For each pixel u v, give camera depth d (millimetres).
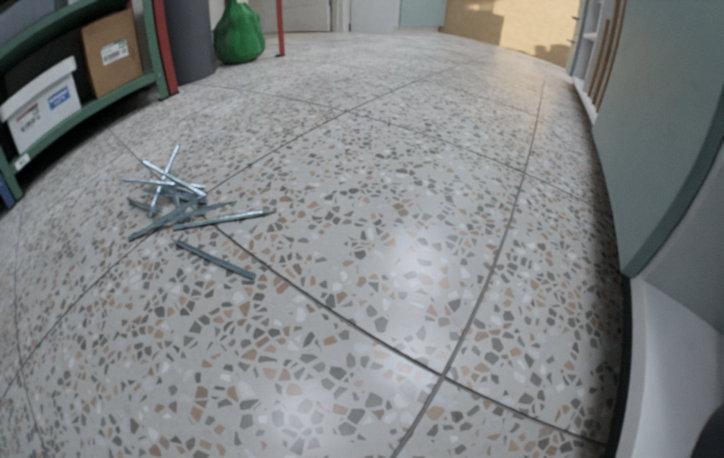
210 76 971
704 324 121
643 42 192
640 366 121
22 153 377
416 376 220
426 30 2251
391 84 785
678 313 138
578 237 344
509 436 174
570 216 378
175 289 267
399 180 419
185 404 183
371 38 1646
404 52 1249
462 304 272
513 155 502
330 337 245
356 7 1842
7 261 239
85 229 324
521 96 843
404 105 652
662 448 65
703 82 77
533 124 646
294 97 687
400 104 656
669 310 143
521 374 215
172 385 193
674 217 132
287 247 319
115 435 139
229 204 371
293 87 756
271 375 215
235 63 1105
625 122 263
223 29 980
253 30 1011
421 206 378
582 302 266
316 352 233
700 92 84
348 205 374
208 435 167
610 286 280
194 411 180
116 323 224
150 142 536
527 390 203
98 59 511
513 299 274
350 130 537
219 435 169
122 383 179
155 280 273
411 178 424
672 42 115
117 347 205
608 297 268
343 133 526
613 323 241
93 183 423
